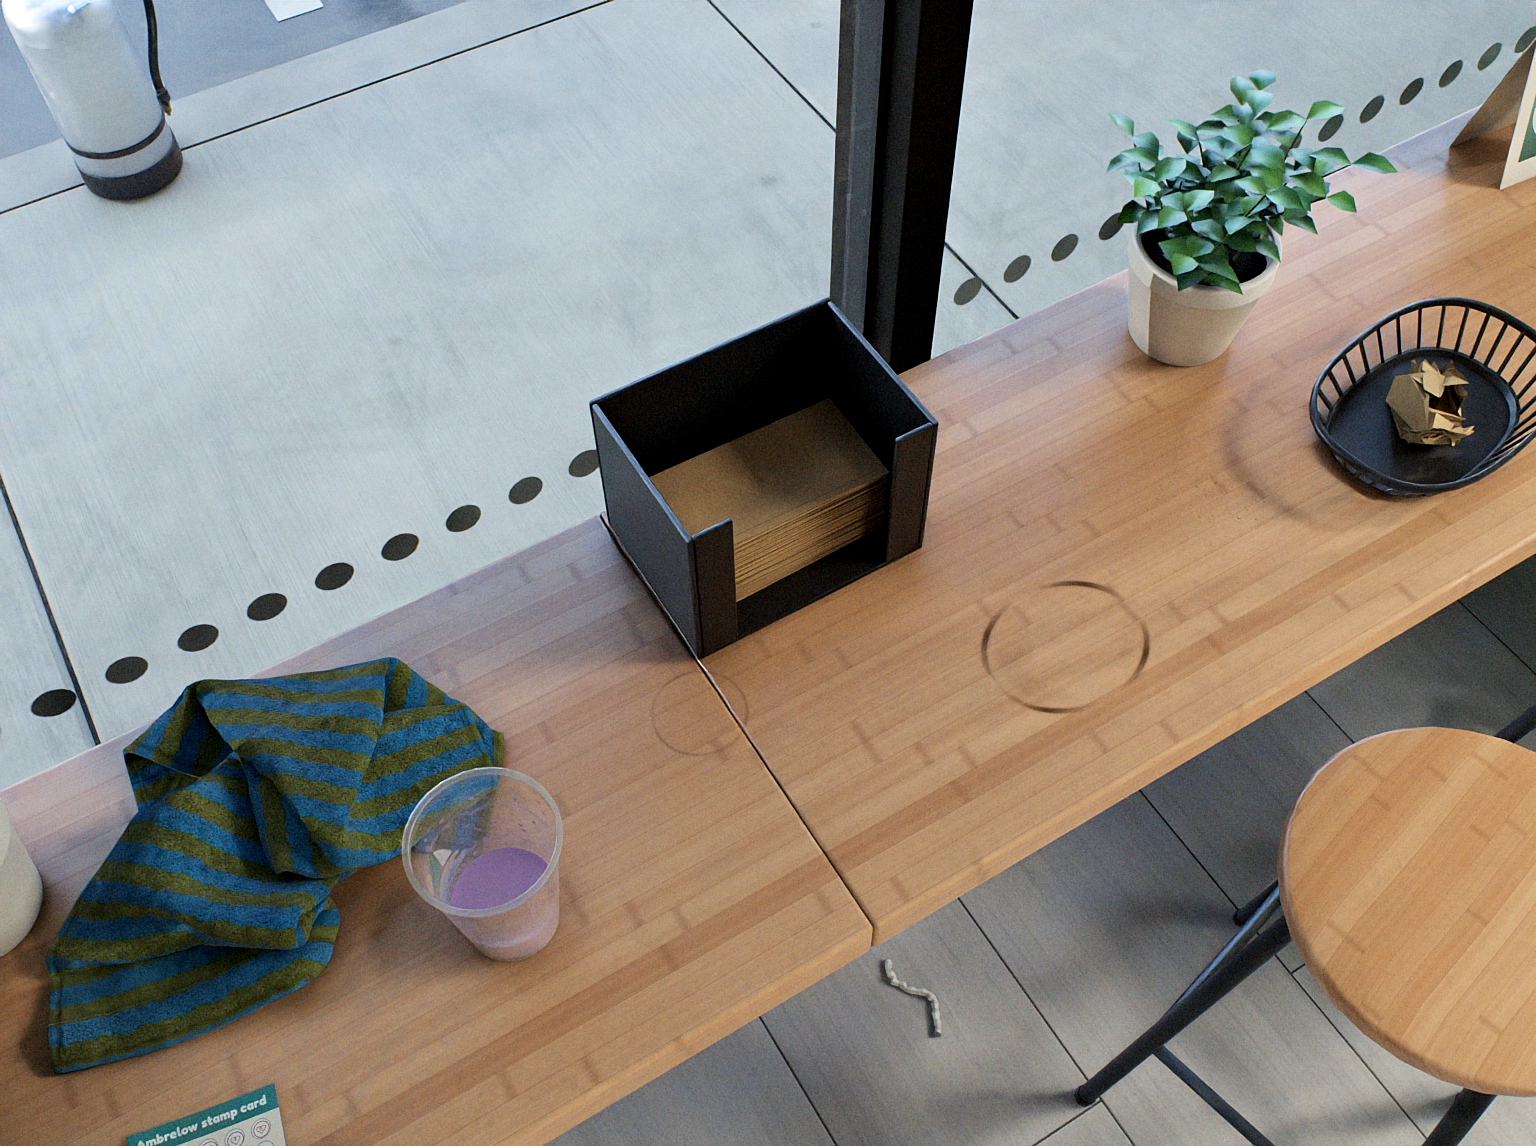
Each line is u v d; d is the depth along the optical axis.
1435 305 1.231
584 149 2.824
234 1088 0.904
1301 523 1.150
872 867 0.985
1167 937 1.904
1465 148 1.408
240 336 2.542
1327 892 1.257
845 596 1.113
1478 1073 1.171
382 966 0.948
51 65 2.496
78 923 0.954
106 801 1.018
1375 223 1.348
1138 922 1.916
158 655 2.166
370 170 2.792
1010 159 2.797
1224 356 1.253
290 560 2.264
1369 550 1.134
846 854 0.991
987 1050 1.822
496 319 2.561
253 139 2.848
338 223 2.707
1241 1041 1.826
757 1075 1.806
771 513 1.065
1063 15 3.061
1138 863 1.964
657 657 1.083
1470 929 1.238
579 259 2.647
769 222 2.700
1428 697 2.108
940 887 0.978
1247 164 1.132
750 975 0.943
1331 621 1.097
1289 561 1.129
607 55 2.994
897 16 1.116
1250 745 2.066
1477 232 1.340
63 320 2.567
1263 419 1.212
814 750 1.037
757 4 3.090
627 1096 1.793
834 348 1.110
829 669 1.076
